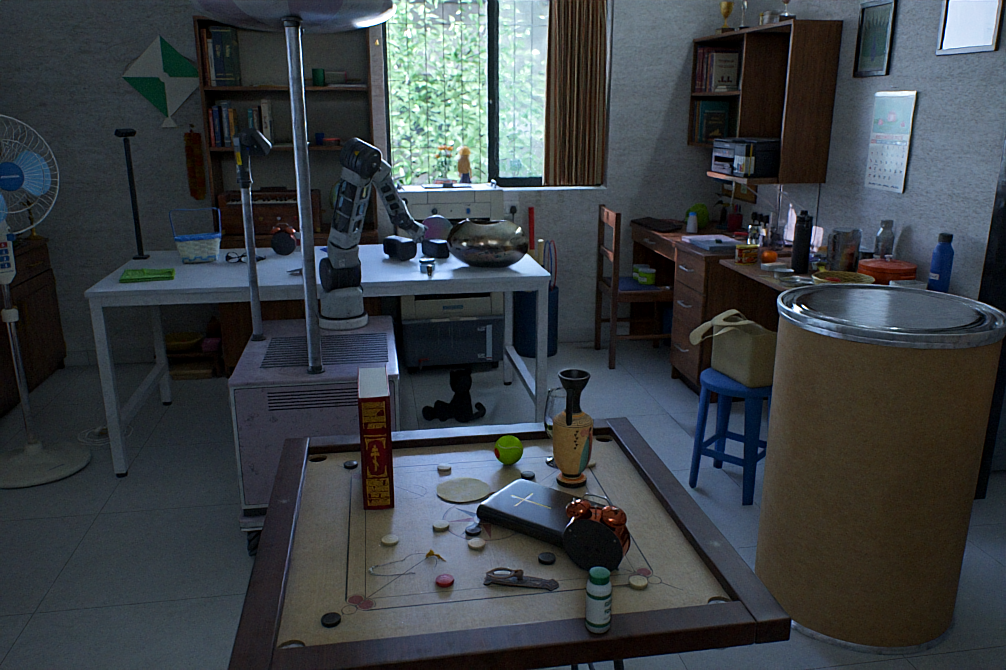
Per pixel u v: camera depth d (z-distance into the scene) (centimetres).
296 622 128.7
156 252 376.8
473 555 147.8
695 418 381.8
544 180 473.5
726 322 292.9
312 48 432.2
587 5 455.4
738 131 412.7
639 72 465.5
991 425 295.3
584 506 139.5
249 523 257.2
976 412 203.6
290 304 429.0
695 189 490.5
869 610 216.1
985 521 287.9
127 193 437.5
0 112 416.6
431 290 322.0
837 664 214.4
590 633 122.8
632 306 500.2
